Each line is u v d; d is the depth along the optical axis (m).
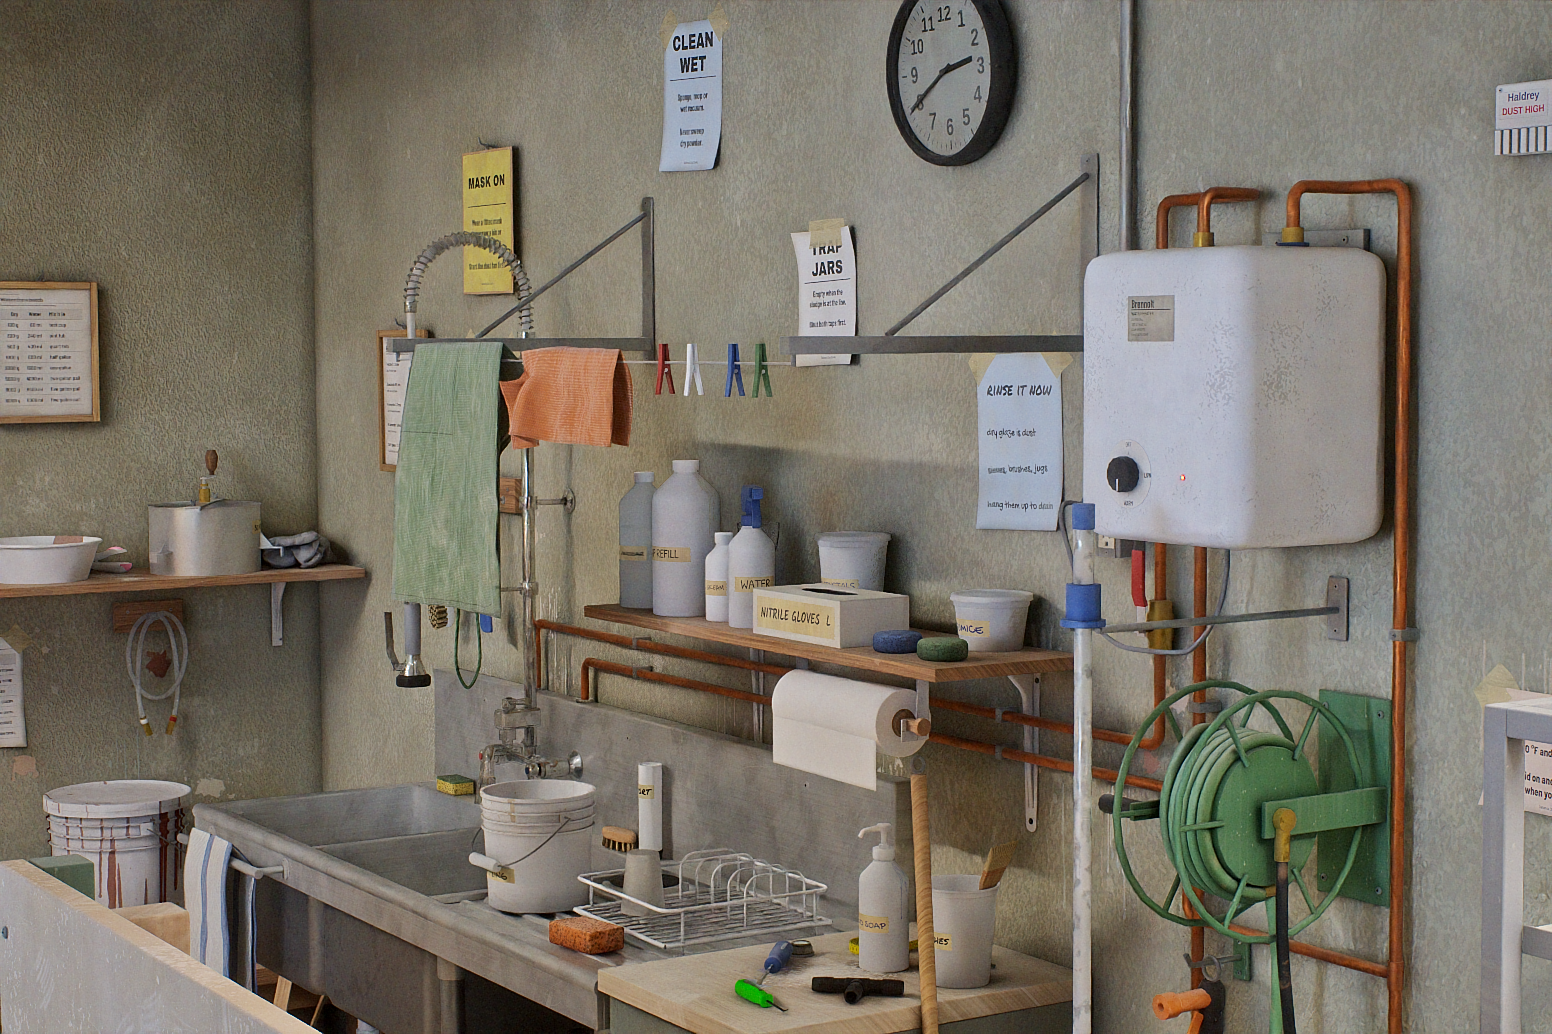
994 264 3.824
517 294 5.151
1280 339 3.027
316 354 6.045
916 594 4.027
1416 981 3.163
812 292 4.241
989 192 3.827
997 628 3.704
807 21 4.222
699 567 4.200
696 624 4.092
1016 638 3.720
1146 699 3.571
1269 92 3.318
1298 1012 3.341
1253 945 3.408
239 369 5.953
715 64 4.471
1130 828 3.612
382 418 5.673
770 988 3.625
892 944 3.708
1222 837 3.066
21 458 5.695
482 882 4.926
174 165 5.844
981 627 3.707
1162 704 3.140
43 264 5.698
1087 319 3.220
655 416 4.700
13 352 5.651
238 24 5.906
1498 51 2.994
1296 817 3.101
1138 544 3.552
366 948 4.570
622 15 4.744
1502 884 2.181
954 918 3.600
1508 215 2.992
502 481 5.199
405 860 4.837
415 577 4.314
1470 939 3.086
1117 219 3.582
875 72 4.064
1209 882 3.092
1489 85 3.008
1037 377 3.747
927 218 3.962
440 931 4.207
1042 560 3.755
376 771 5.846
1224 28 3.384
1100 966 3.680
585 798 4.223
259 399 5.983
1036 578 3.769
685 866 4.563
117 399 5.804
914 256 3.995
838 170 4.163
